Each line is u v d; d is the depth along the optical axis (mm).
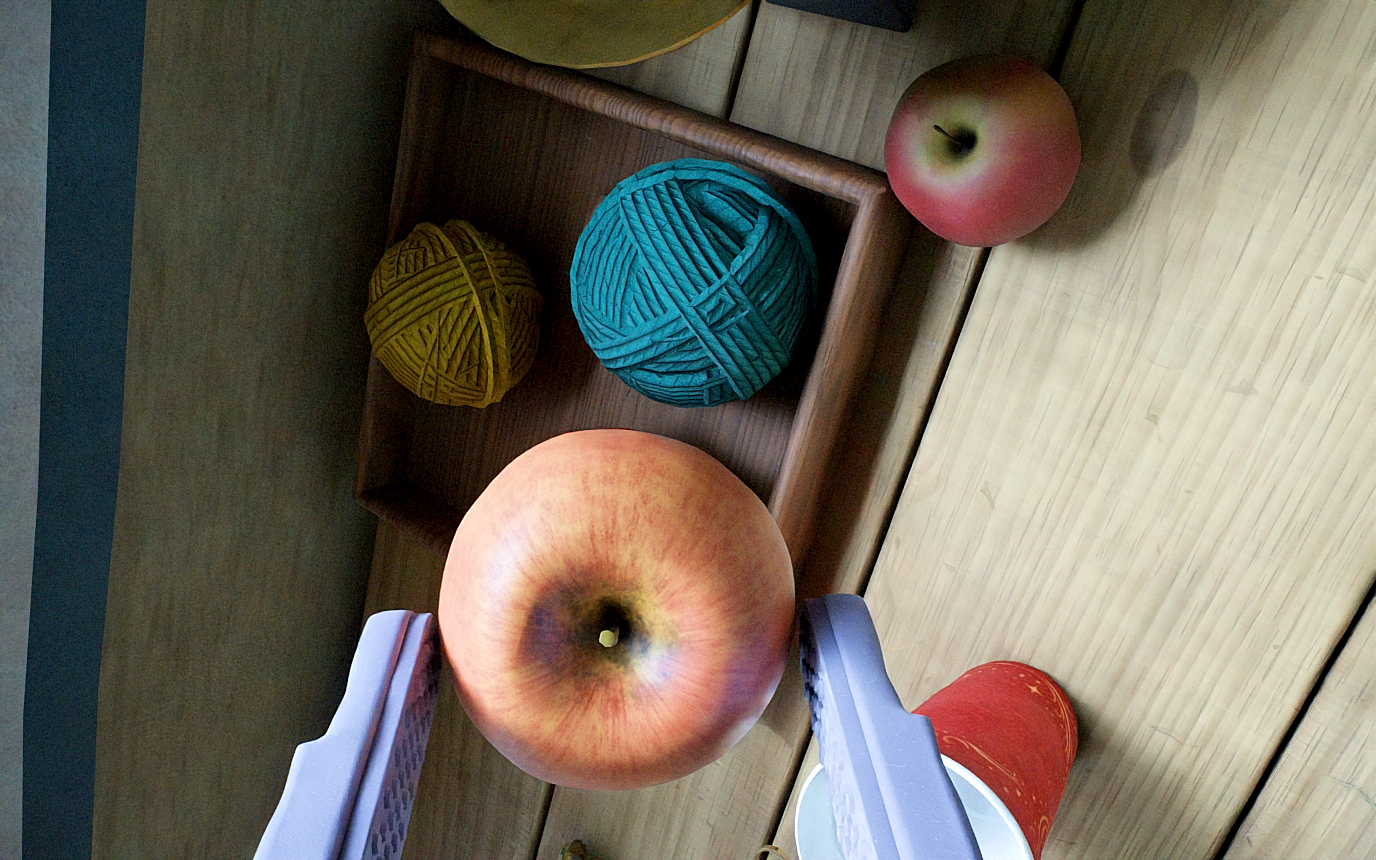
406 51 525
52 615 496
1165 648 393
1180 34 353
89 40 406
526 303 478
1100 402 389
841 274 391
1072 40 372
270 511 577
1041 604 415
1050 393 398
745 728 182
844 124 422
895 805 148
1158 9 355
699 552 173
